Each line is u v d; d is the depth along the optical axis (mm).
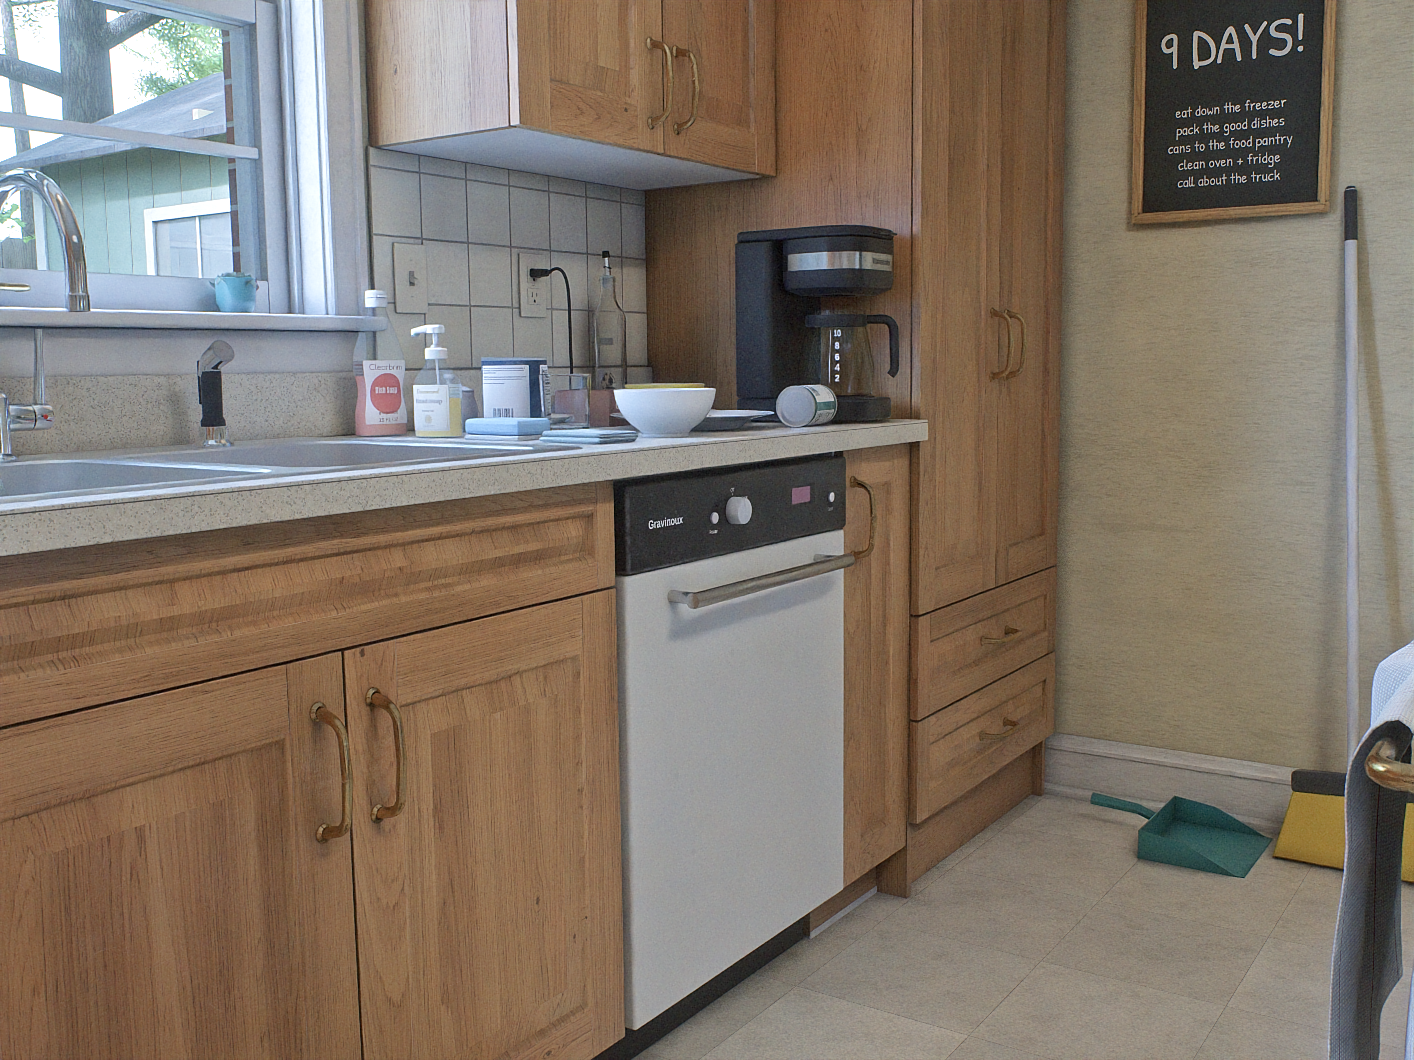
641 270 2727
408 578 1458
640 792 1811
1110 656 3074
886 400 2355
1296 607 2834
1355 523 2659
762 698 2059
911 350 2436
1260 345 2820
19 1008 1121
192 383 1874
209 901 1267
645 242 2738
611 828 1777
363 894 1424
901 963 2281
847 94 2447
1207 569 2931
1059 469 3096
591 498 1703
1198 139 2828
